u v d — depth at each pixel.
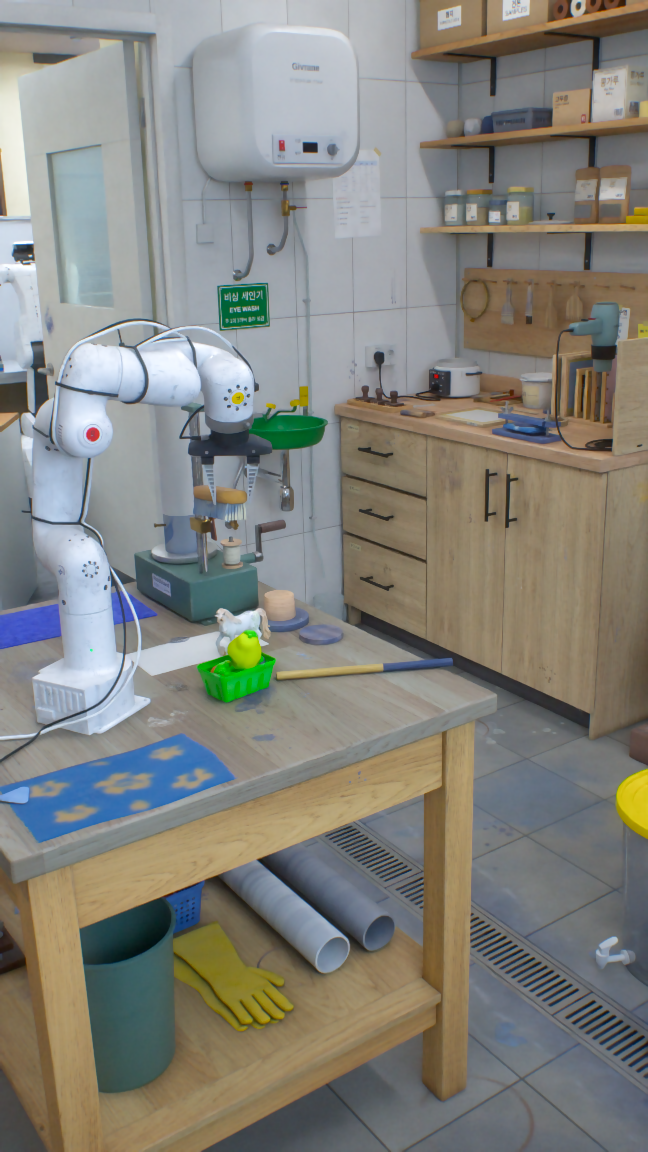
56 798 1.442
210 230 3.562
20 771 1.517
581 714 3.383
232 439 1.713
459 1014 1.914
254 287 3.718
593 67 3.494
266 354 3.815
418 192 4.020
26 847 1.329
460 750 1.747
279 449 3.561
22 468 4.630
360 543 4.082
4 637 2.013
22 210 7.423
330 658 1.884
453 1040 1.922
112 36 3.283
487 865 2.671
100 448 1.564
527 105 3.766
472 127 3.819
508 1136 1.874
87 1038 1.460
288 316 3.829
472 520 3.526
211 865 1.523
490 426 3.505
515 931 2.422
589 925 2.432
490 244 4.038
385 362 4.072
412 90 3.896
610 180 3.396
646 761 3.132
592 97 3.349
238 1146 1.868
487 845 2.756
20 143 7.307
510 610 3.459
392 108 3.867
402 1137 1.878
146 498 3.914
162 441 2.100
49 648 1.960
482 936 2.457
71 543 1.603
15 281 6.000
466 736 1.747
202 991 1.895
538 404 3.792
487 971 2.292
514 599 3.433
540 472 3.228
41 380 6.192
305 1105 1.953
